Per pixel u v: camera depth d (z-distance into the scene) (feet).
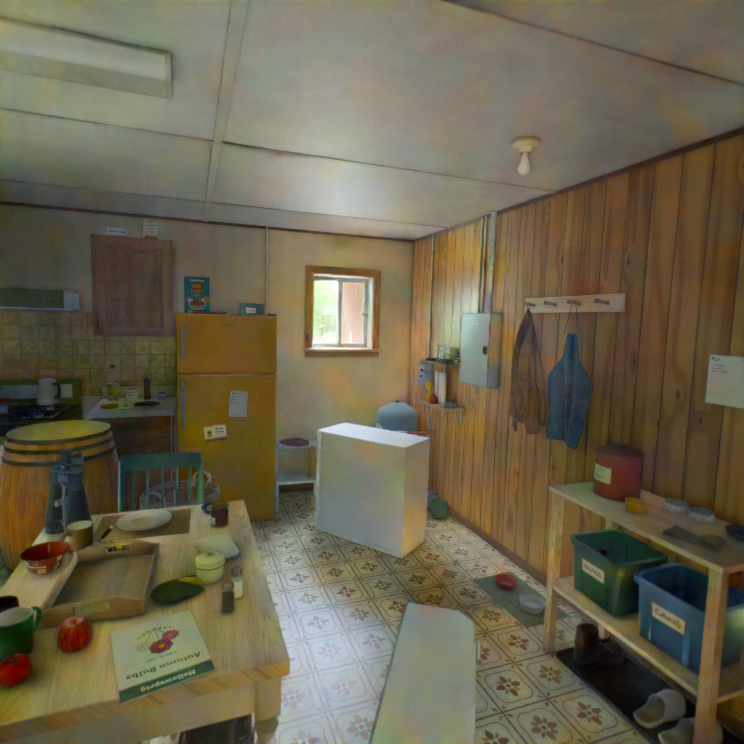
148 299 11.740
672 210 7.074
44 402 11.369
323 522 11.929
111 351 12.553
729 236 6.335
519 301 10.354
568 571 9.080
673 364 7.075
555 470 9.375
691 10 3.919
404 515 10.569
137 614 4.389
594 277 8.433
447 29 4.241
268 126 6.481
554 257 9.351
